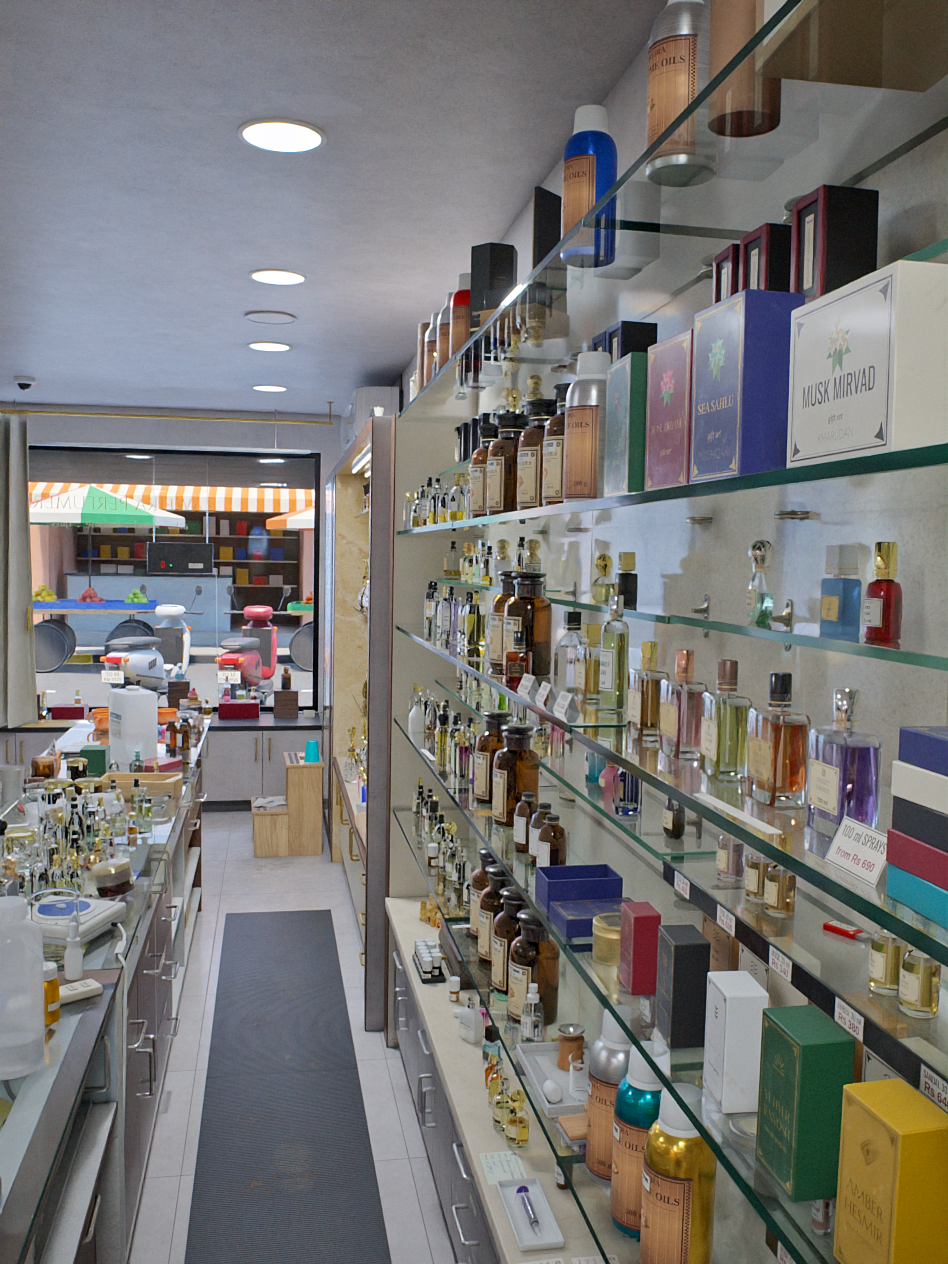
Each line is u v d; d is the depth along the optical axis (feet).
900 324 2.373
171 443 23.205
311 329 14.748
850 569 3.612
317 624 24.205
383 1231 8.471
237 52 6.531
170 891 11.123
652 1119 4.216
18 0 5.896
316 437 23.773
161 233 10.348
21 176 8.766
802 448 2.812
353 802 15.296
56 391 20.860
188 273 11.845
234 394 20.959
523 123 7.565
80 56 6.591
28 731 21.303
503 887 7.203
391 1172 9.332
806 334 2.791
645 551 6.280
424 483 11.412
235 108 7.376
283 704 23.209
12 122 7.635
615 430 4.403
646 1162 3.972
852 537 4.031
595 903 5.116
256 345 15.871
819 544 4.276
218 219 9.890
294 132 7.758
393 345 15.787
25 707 21.161
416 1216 8.701
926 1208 2.405
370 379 18.901
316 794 19.210
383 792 11.996
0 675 20.727
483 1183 6.305
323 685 22.003
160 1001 10.080
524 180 8.729
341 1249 8.231
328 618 20.359
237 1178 9.154
